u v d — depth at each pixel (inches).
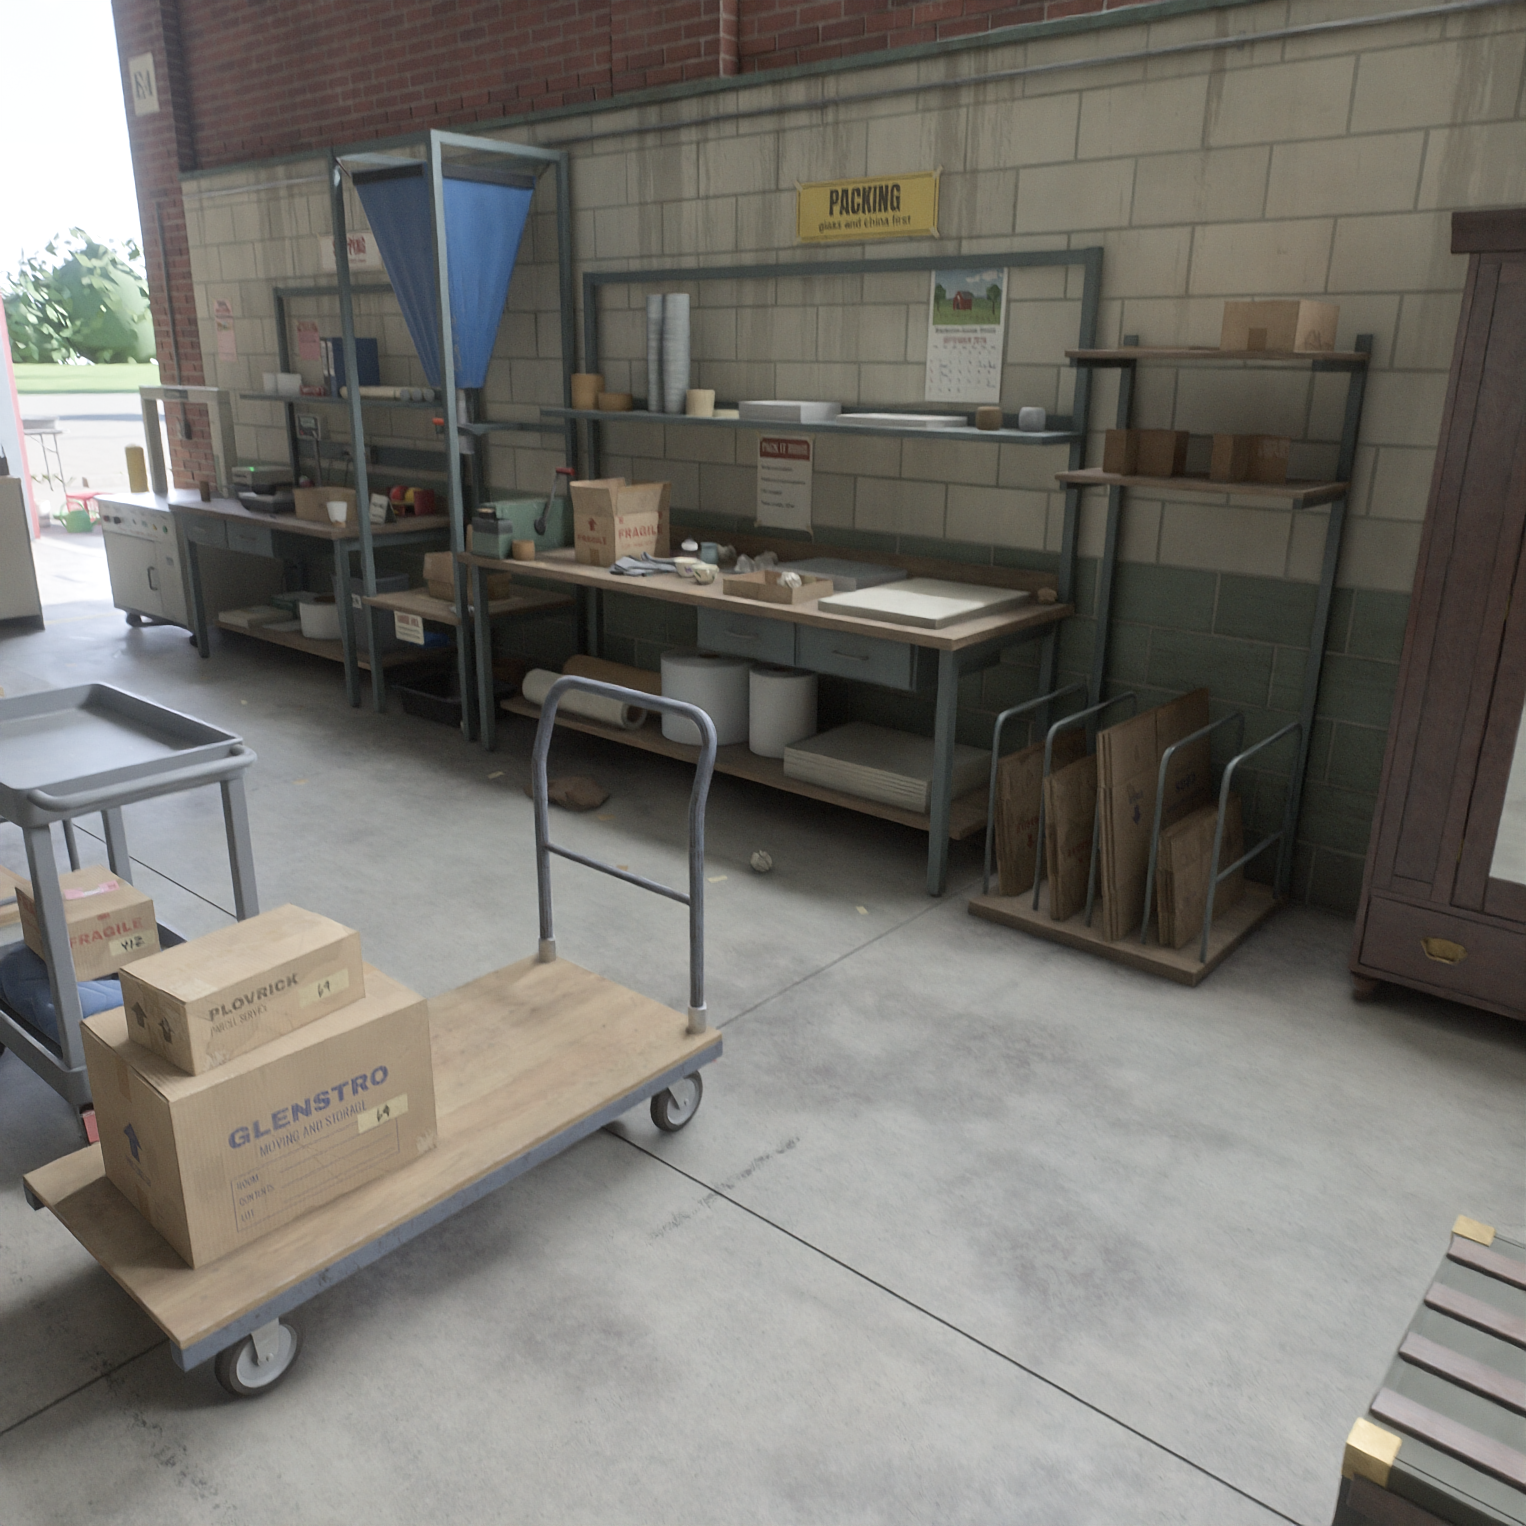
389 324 252.46
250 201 275.40
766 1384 82.50
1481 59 125.42
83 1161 89.13
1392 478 139.28
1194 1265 93.81
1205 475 146.39
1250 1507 74.03
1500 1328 59.68
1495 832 119.99
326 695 247.07
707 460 204.89
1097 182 153.24
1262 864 158.99
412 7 232.89
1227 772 130.79
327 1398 81.01
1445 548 117.31
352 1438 78.05
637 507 189.52
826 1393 81.84
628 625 226.26
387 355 255.41
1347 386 140.11
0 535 290.94
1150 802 145.80
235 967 80.57
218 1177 78.38
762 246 188.12
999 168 161.10
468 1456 76.87
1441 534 117.27
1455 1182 103.66
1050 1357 85.00
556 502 205.98
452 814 183.98
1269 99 138.77
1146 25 145.45
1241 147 141.80
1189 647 158.84
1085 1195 101.54
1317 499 133.88
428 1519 72.68
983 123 161.03
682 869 165.17
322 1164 83.94
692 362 202.27
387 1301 89.36
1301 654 149.97
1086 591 166.35
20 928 146.26
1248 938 147.18
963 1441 78.32
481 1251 94.44
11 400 425.11
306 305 270.18
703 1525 72.50
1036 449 166.43
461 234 201.56
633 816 183.99
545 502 204.23
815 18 177.99
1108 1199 101.08
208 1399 80.83
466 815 183.65
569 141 207.93
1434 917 125.38
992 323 166.18
